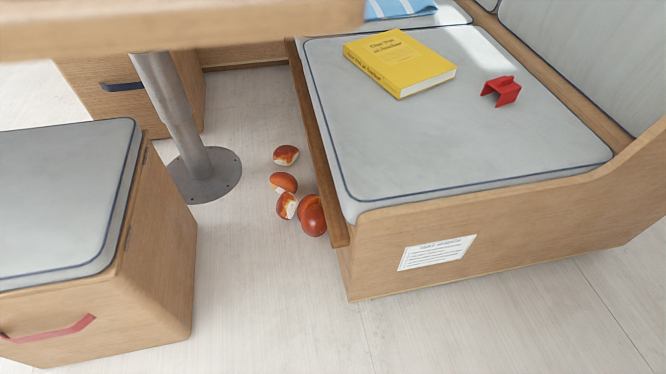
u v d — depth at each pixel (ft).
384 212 1.745
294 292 2.854
